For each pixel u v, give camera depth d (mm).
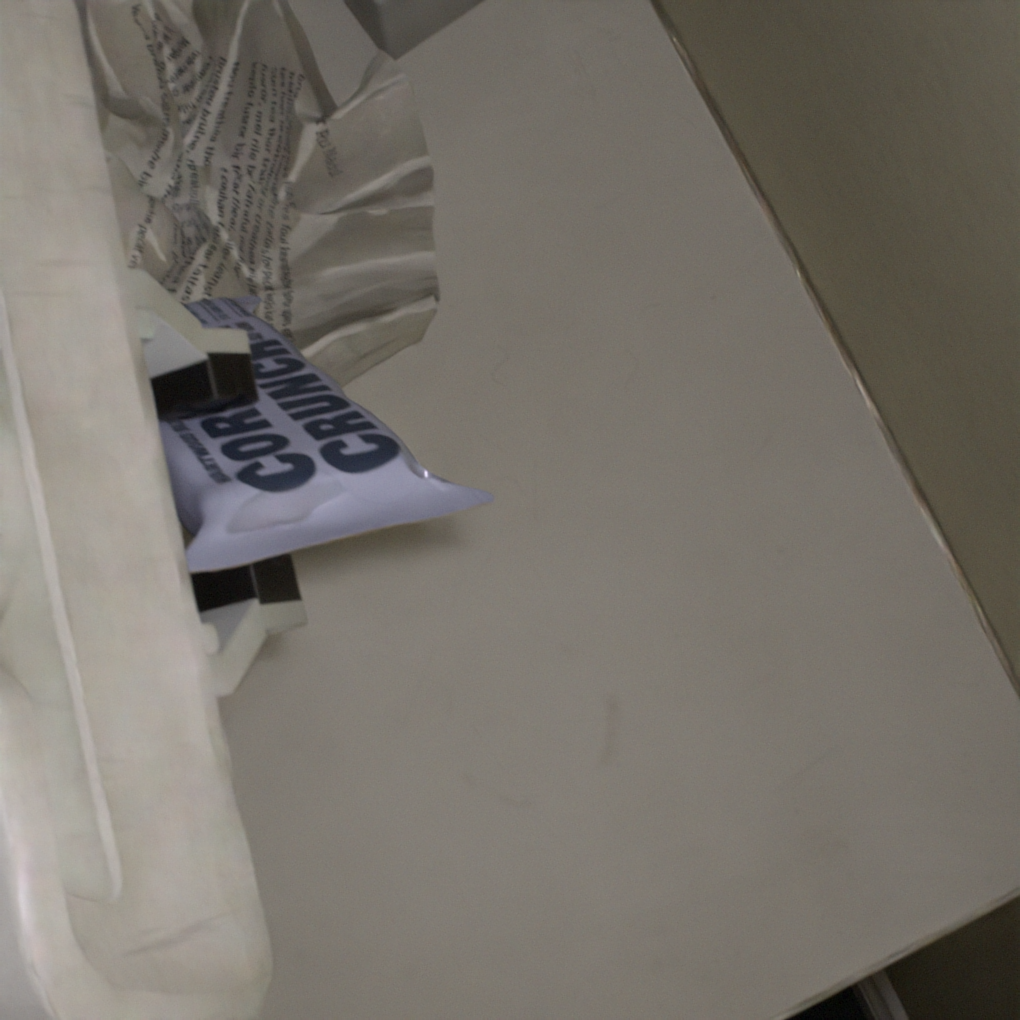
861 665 706
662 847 701
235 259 716
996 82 462
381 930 699
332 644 707
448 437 713
